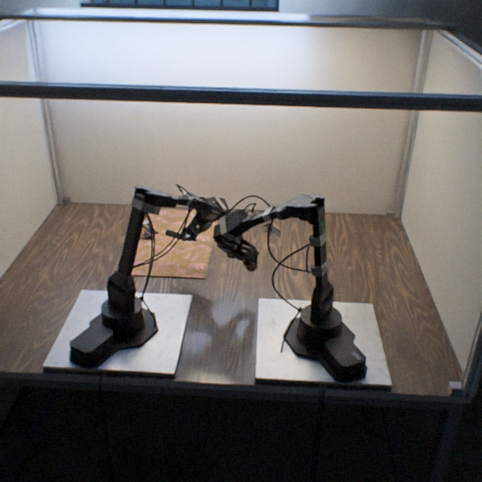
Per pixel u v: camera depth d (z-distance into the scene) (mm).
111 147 2410
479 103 1166
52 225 2361
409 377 1612
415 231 2206
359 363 1562
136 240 1648
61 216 2431
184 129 2351
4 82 1226
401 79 2198
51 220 2399
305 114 2288
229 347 1714
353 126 2300
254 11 2279
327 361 1621
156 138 2378
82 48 2217
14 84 1209
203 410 2700
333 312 1707
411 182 2299
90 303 1869
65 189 2520
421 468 2433
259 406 2726
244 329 1789
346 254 2189
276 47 2169
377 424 2639
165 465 2430
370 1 2208
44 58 2246
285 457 2473
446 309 1799
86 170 2469
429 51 2113
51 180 2463
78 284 1992
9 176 2059
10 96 1221
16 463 2161
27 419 2639
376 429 2614
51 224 2368
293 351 1676
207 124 2334
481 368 1499
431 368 1645
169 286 1988
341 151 2354
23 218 2194
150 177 2466
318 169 2399
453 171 1787
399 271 2090
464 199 1678
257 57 2192
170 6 2291
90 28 2179
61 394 2778
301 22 1844
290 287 1992
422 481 2377
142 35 2179
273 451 2500
